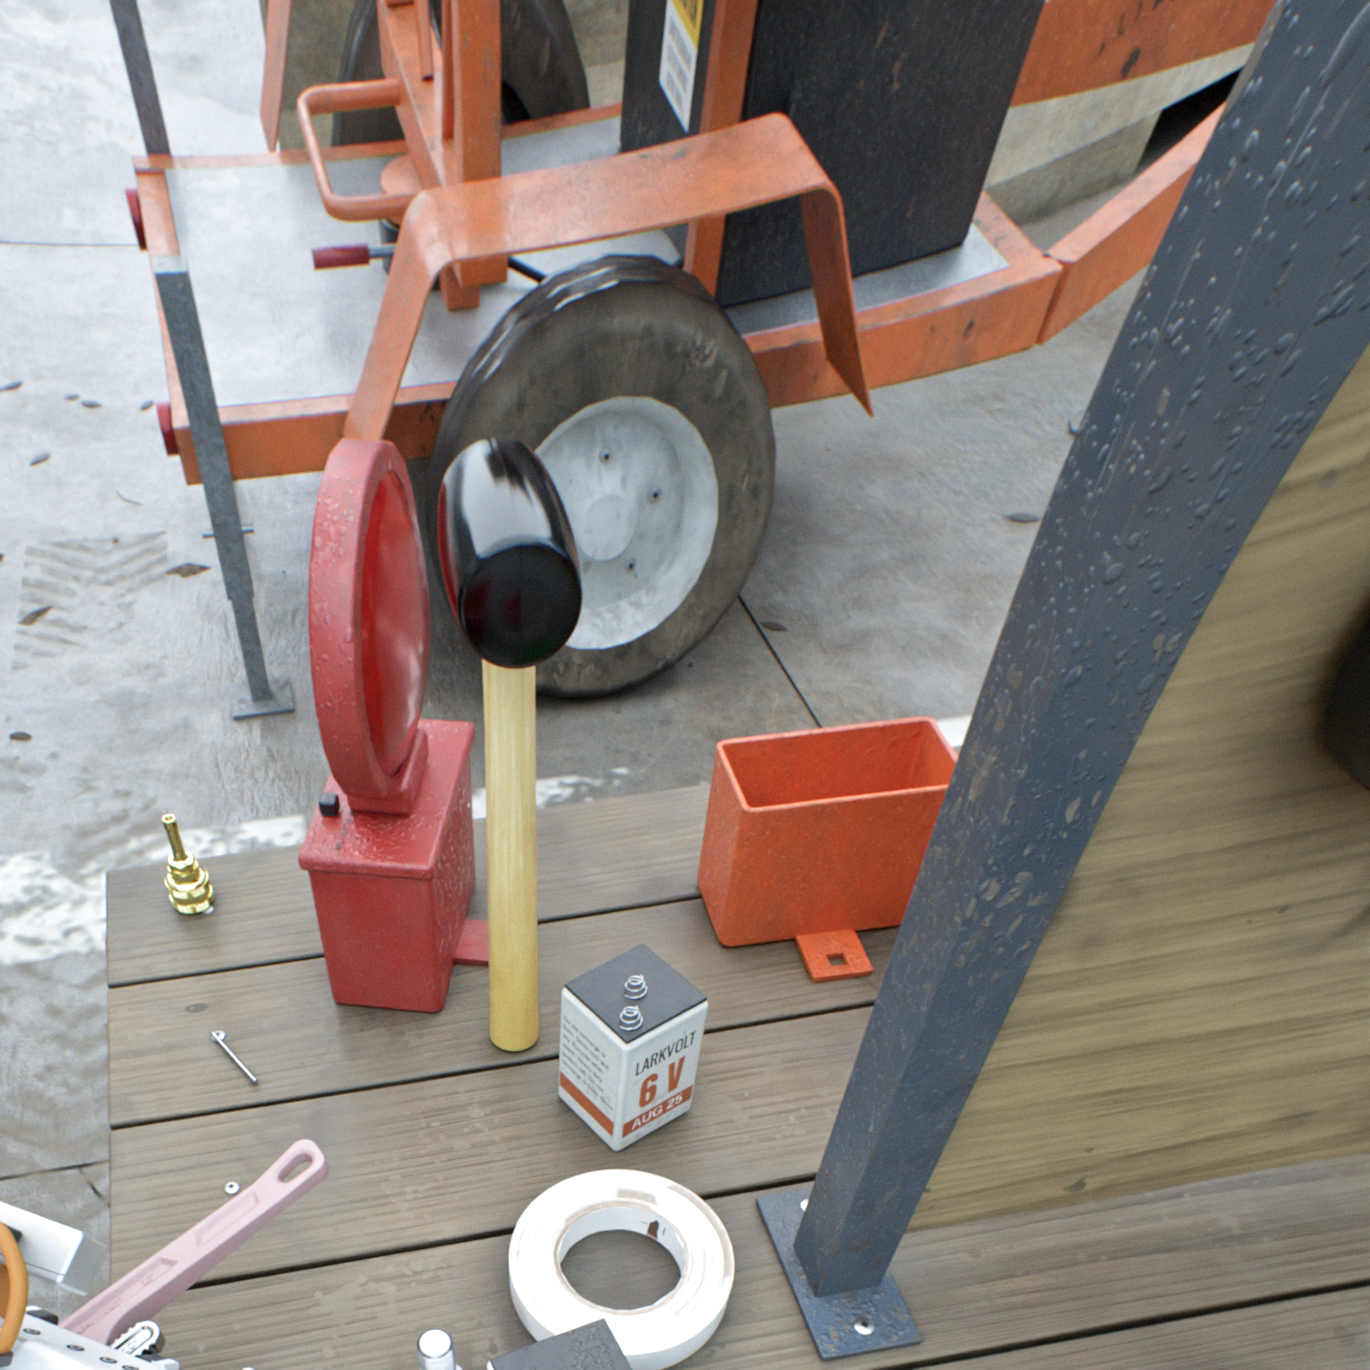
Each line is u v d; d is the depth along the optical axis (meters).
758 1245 0.712
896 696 2.217
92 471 2.866
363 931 0.782
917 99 2.008
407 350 1.719
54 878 1.990
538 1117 0.777
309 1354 0.678
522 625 0.535
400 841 0.742
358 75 2.557
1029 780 0.405
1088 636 0.365
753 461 1.937
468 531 0.523
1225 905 0.492
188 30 4.355
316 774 2.140
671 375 1.822
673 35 2.201
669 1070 0.721
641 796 0.974
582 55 3.046
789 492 2.694
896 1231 0.638
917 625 2.355
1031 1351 0.664
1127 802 0.436
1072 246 2.084
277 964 0.879
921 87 2.002
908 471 2.718
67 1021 1.790
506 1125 0.774
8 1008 1.812
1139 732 0.398
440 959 0.803
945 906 0.465
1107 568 0.350
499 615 0.530
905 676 2.254
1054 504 0.368
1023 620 0.388
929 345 2.072
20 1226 0.500
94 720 2.263
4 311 3.341
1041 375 2.908
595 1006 0.691
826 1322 0.673
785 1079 0.789
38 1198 1.596
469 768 0.832
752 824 0.776
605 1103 0.730
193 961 0.876
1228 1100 0.614
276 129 2.546
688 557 2.067
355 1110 0.786
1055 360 2.938
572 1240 0.711
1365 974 0.549
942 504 2.625
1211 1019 0.554
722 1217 0.725
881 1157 0.576
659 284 1.769
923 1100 0.545
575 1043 0.724
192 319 1.798
